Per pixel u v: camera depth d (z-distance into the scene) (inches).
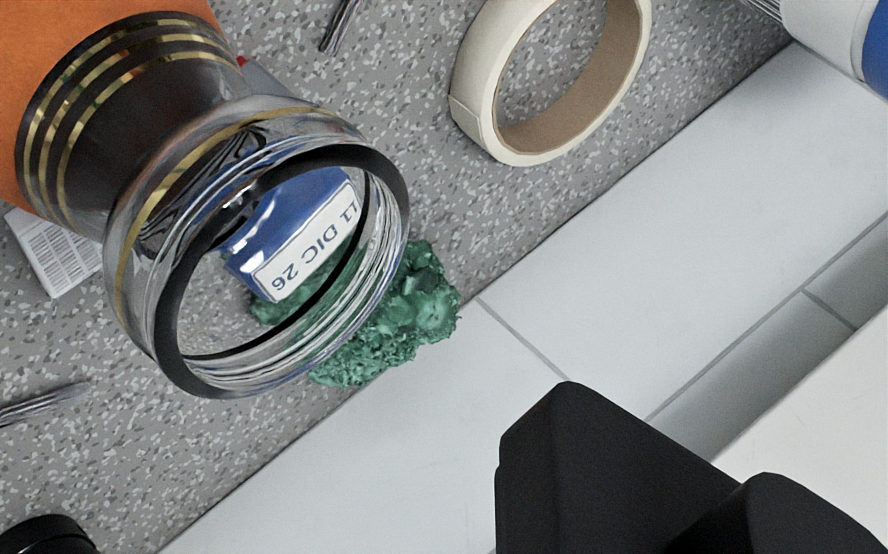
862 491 24.81
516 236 29.87
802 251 29.38
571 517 3.91
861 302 28.61
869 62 25.59
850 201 29.79
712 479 4.48
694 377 28.37
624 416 4.39
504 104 27.37
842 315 28.53
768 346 28.45
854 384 25.81
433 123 26.46
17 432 24.35
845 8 25.46
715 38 30.33
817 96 31.20
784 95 31.35
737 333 28.69
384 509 28.00
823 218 29.69
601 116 28.00
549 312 29.59
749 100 31.43
